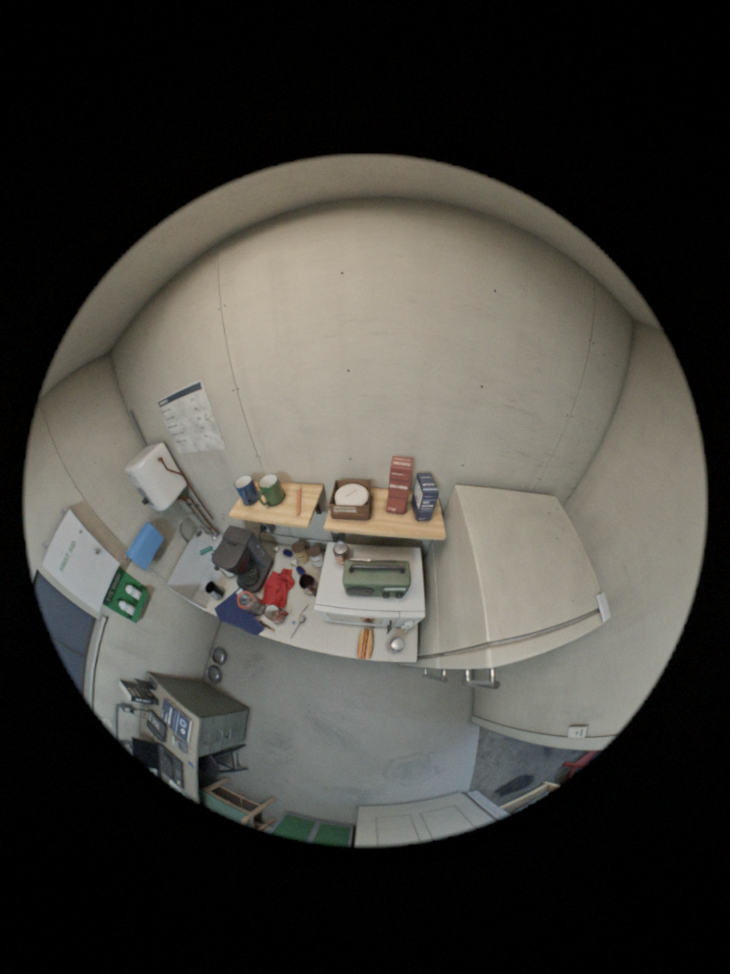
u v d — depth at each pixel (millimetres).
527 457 582
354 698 1114
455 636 485
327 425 622
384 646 777
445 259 217
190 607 1140
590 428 409
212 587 893
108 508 491
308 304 348
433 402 524
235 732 600
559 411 424
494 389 453
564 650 442
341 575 795
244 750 548
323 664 1332
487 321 319
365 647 742
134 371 382
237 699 950
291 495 760
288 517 679
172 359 406
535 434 512
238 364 469
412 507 705
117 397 423
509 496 639
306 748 716
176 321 297
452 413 537
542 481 638
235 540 842
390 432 616
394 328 389
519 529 528
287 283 295
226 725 566
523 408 465
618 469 338
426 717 942
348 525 652
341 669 1306
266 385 527
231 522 1152
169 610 903
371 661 1361
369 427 612
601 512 440
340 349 444
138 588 659
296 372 497
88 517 331
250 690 1051
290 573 1051
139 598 616
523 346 333
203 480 889
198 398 545
